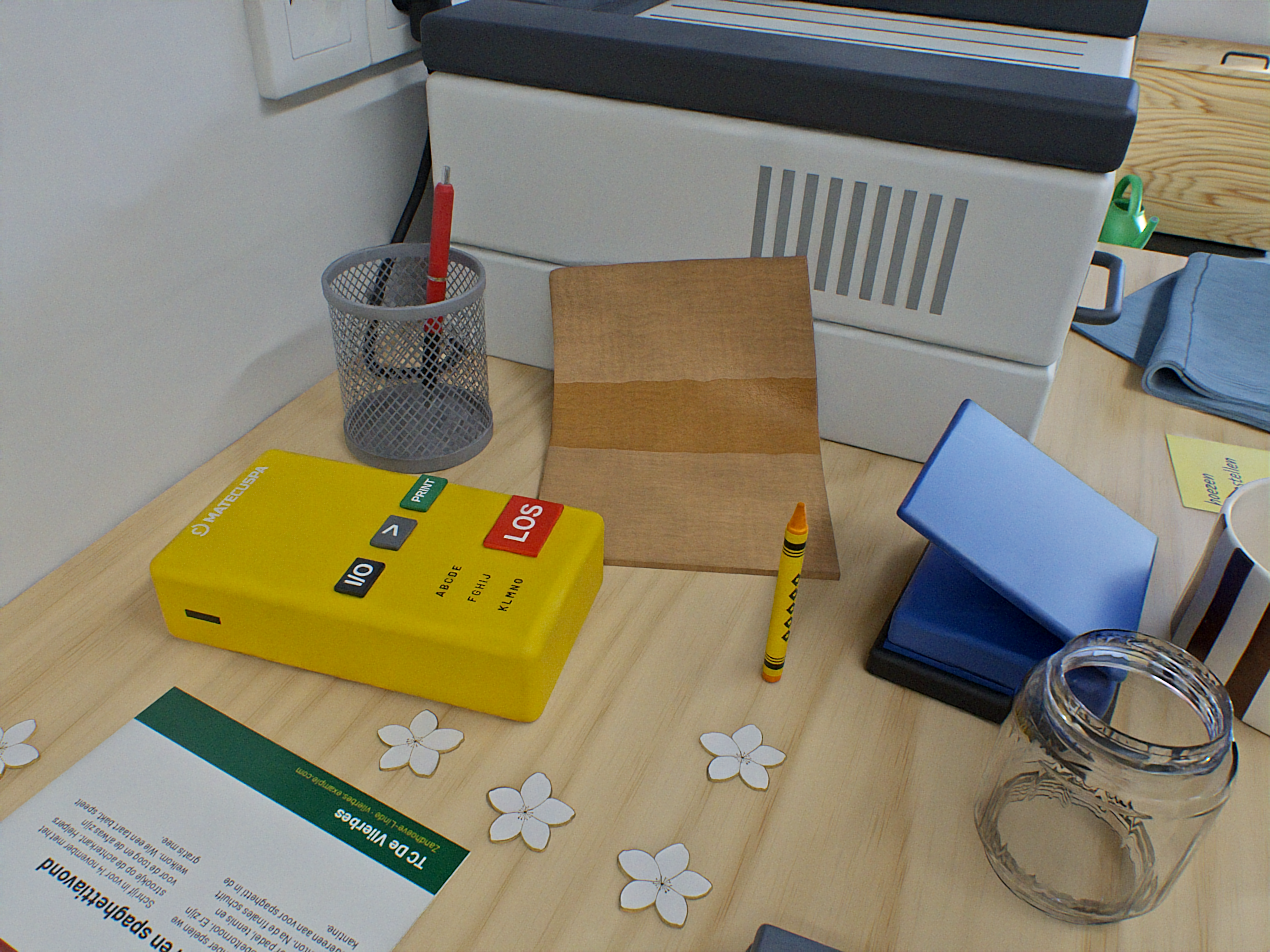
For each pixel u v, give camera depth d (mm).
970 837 369
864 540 509
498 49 534
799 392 559
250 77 507
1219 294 696
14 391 432
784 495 530
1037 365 512
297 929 331
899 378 542
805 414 561
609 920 339
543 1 581
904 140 478
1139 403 629
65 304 443
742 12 720
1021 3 699
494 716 409
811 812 376
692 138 517
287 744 394
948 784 388
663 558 486
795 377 557
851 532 514
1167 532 522
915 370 536
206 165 496
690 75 500
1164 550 510
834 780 388
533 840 361
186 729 396
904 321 524
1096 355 679
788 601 401
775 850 362
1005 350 511
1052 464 450
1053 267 479
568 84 529
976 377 524
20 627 441
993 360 519
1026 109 448
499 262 607
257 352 566
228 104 499
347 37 549
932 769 394
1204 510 538
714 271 547
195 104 480
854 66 478
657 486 534
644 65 507
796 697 422
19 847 351
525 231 588
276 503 445
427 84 565
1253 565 392
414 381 622
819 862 359
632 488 532
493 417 592
